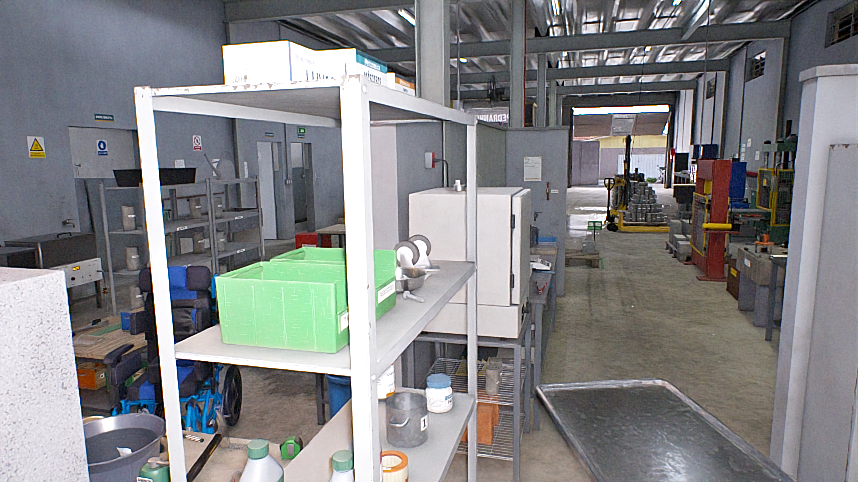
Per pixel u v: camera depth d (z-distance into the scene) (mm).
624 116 26009
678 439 1637
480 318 2879
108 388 3996
